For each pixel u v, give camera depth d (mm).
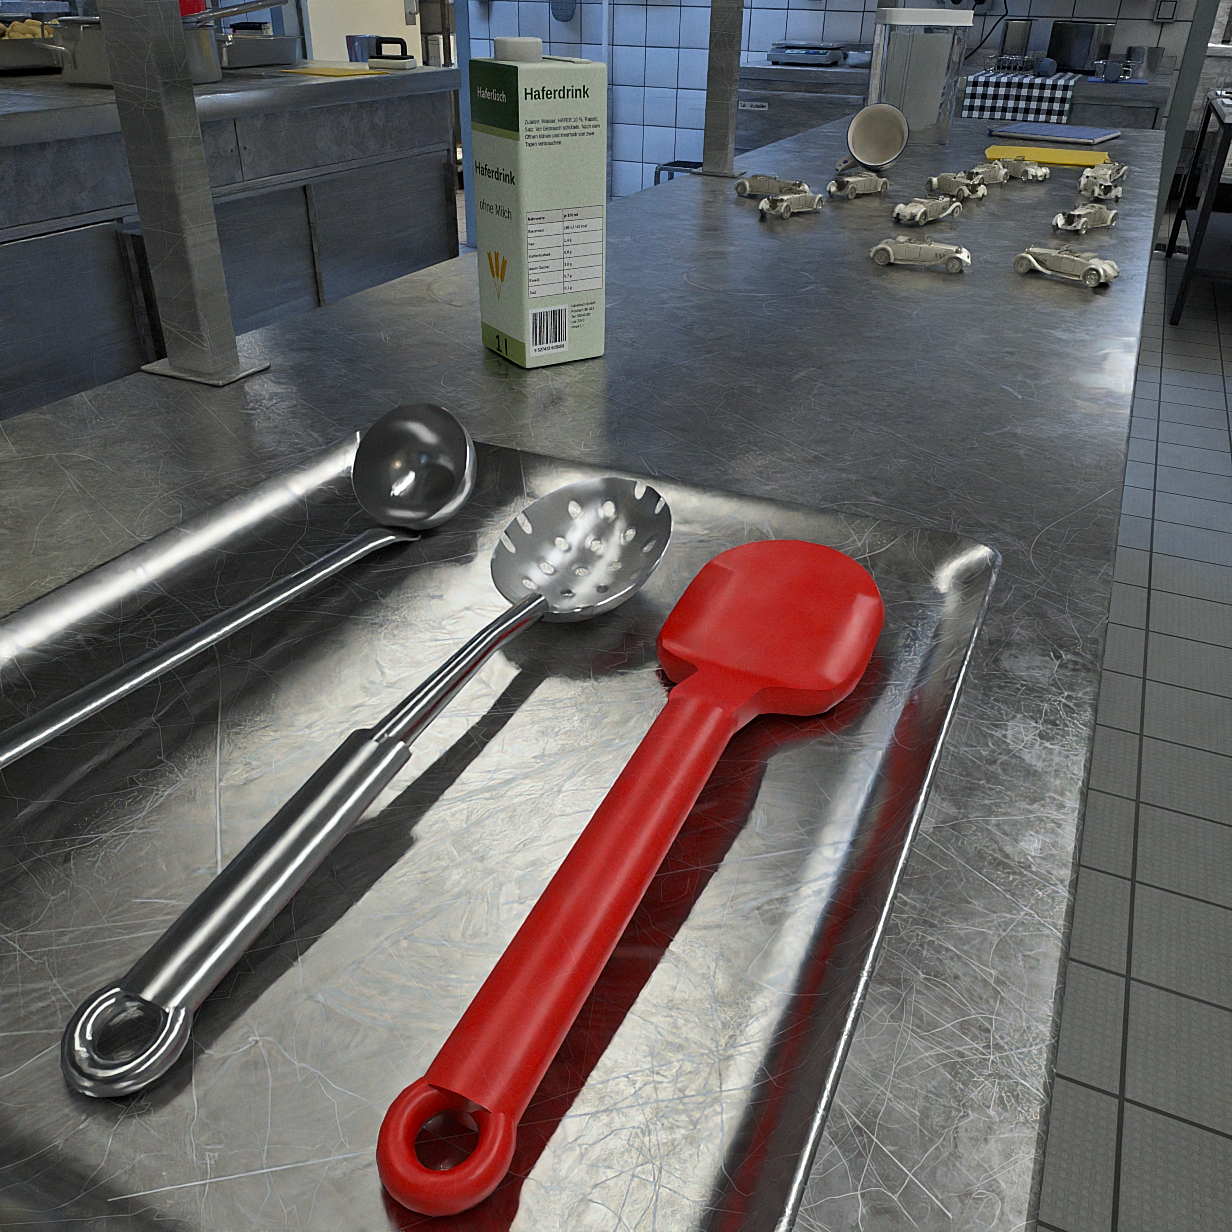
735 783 373
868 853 338
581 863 306
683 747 346
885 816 352
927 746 372
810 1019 283
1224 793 1775
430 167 2882
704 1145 257
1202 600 2341
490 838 347
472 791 367
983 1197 249
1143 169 1725
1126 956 1470
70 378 2007
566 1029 270
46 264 1909
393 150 2720
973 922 323
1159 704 1994
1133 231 1271
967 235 1231
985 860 346
